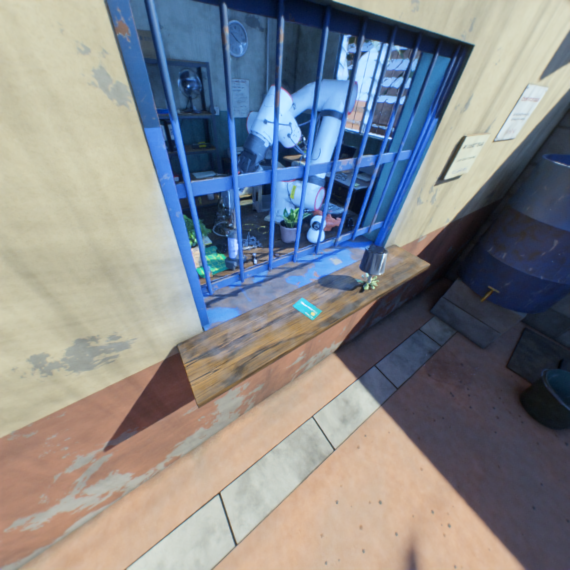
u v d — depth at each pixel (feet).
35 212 1.033
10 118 0.845
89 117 0.957
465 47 2.030
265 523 3.297
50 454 2.005
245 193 11.866
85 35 0.832
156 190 1.261
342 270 3.020
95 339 1.590
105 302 1.472
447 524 3.389
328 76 9.203
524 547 3.257
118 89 0.957
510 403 4.783
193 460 3.793
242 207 11.366
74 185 1.054
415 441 4.171
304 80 10.292
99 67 0.894
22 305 1.218
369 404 4.617
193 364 1.926
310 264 3.082
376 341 5.774
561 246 4.024
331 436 4.159
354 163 2.153
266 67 9.799
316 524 3.317
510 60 2.483
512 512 3.525
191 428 3.377
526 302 4.781
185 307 1.892
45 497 2.332
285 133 2.405
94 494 2.877
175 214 1.435
